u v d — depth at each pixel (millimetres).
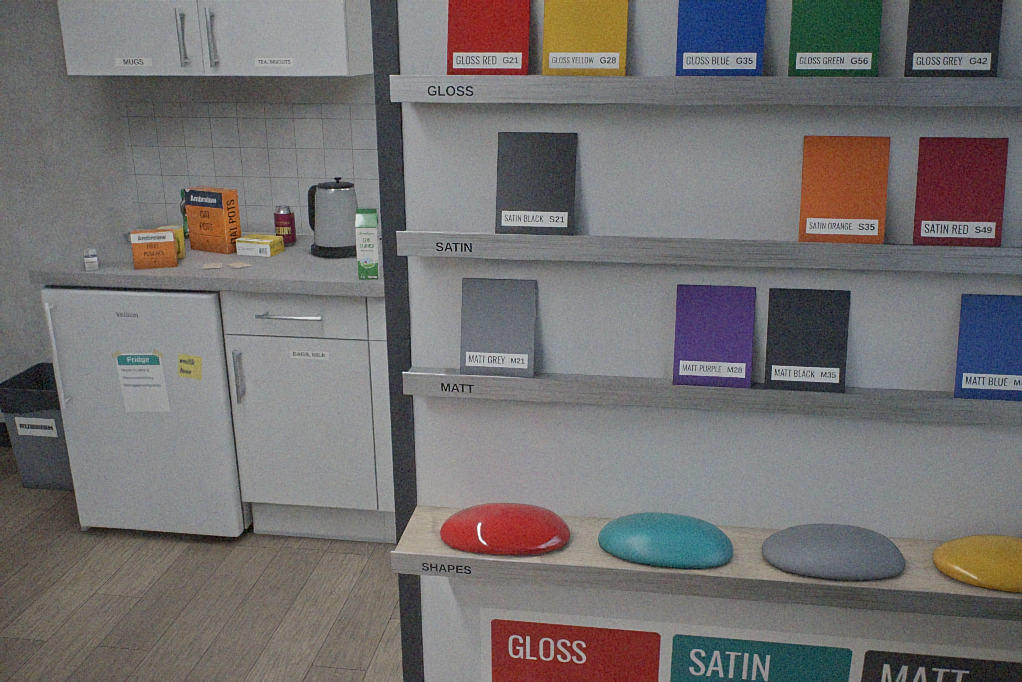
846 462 1483
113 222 3328
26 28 3147
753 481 1516
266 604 2663
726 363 1428
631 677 1668
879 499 1495
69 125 3235
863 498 1498
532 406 1528
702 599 1598
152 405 2826
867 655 1587
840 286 1396
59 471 3301
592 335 1475
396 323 1509
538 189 1390
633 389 1432
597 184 1399
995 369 1376
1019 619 1338
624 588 1413
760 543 1493
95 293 2735
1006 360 1372
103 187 3291
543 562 1421
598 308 1460
